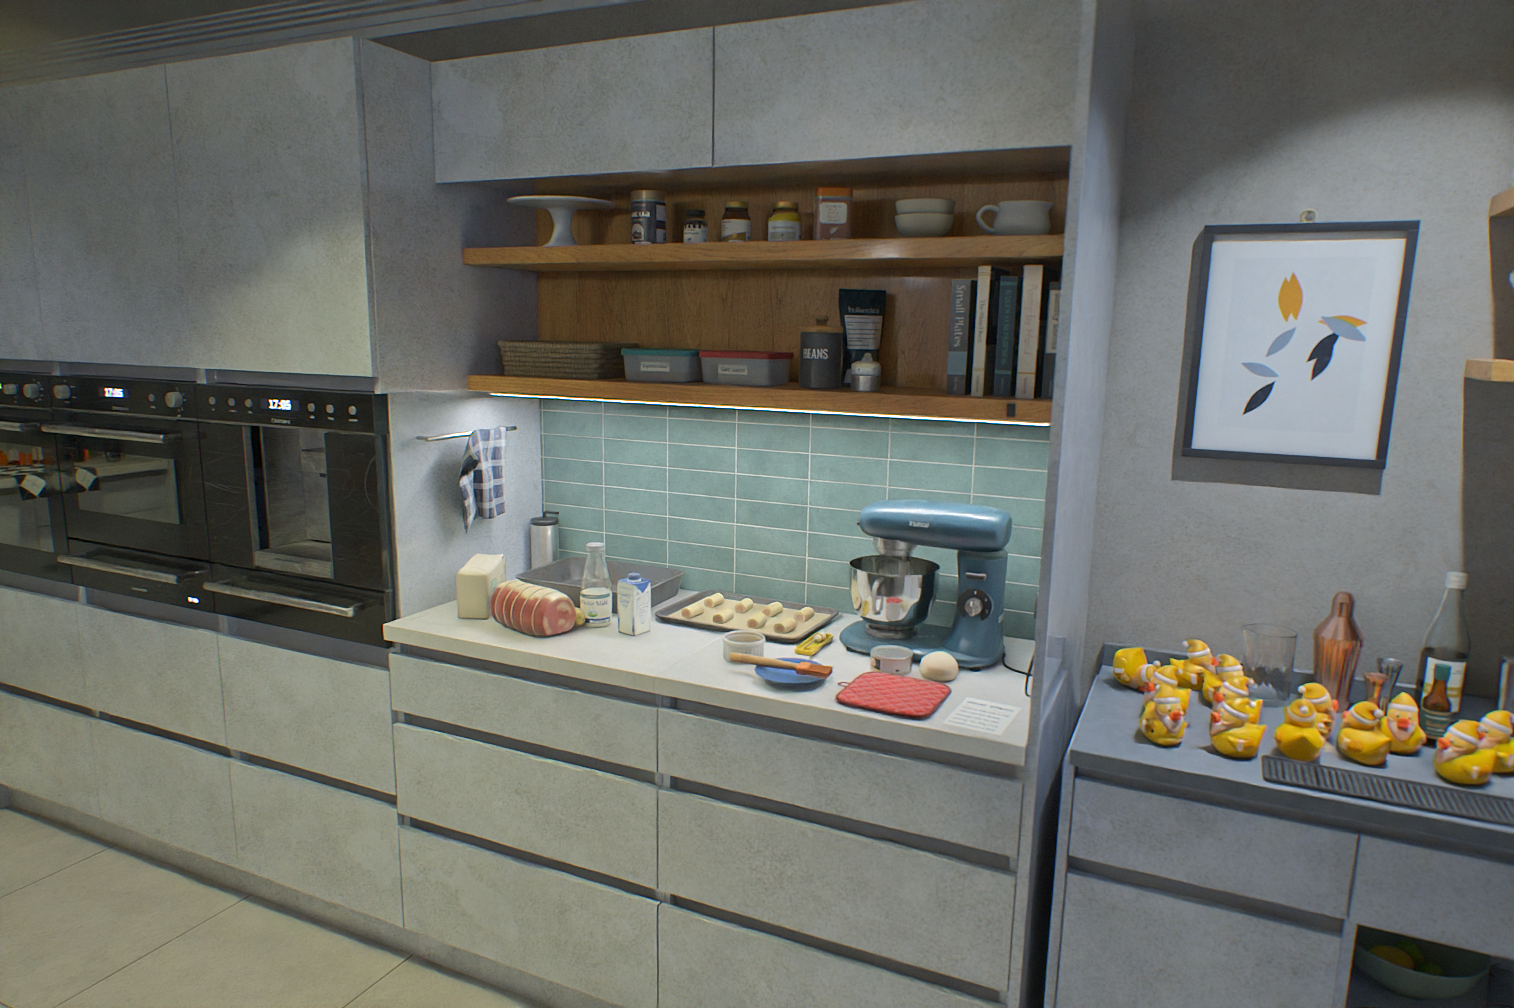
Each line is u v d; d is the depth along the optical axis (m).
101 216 2.461
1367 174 1.820
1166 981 1.735
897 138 1.802
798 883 1.903
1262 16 1.849
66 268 2.555
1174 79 1.929
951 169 2.041
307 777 2.552
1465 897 1.514
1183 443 2.011
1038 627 1.620
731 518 2.500
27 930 2.581
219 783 2.639
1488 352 1.787
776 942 1.949
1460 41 1.730
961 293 1.958
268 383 2.371
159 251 2.390
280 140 2.160
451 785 2.265
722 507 2.506
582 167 2.096
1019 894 1.712
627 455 2.603
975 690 1.905
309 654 2.401
